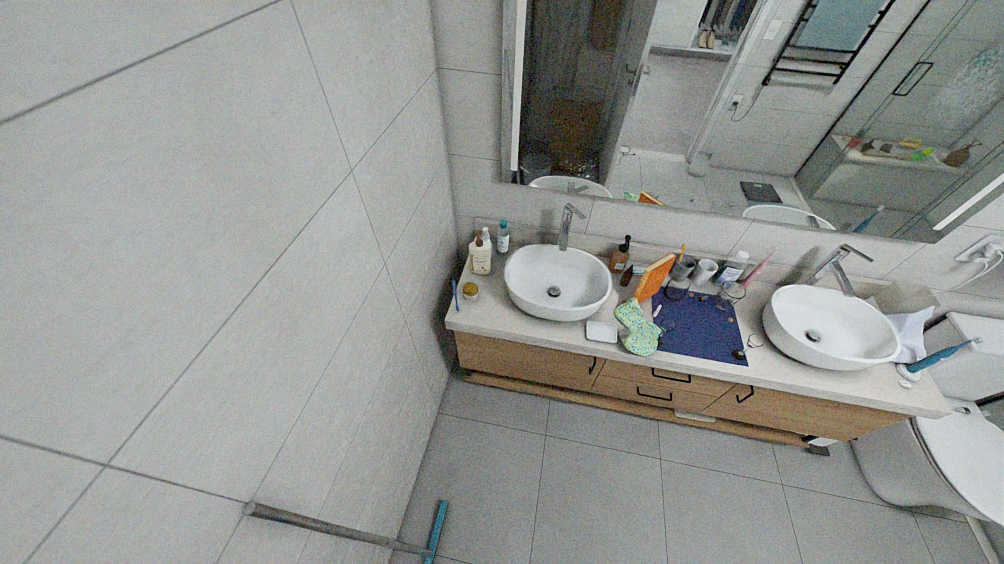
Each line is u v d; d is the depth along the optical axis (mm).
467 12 1008
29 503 342
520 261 1472
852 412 1365
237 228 516
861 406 1321
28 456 336
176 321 452
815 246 1379
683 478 1779
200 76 430
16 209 302
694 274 1507
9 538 332
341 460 948
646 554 1581
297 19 559
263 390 622
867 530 1667
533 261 1504
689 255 1504
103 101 346
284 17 535
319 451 834
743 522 1670
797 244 1387
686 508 1698
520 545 1586
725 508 1704
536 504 1687
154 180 401
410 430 1508
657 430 1922
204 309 487
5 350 310
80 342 360
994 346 1380
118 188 369
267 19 507
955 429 1515
